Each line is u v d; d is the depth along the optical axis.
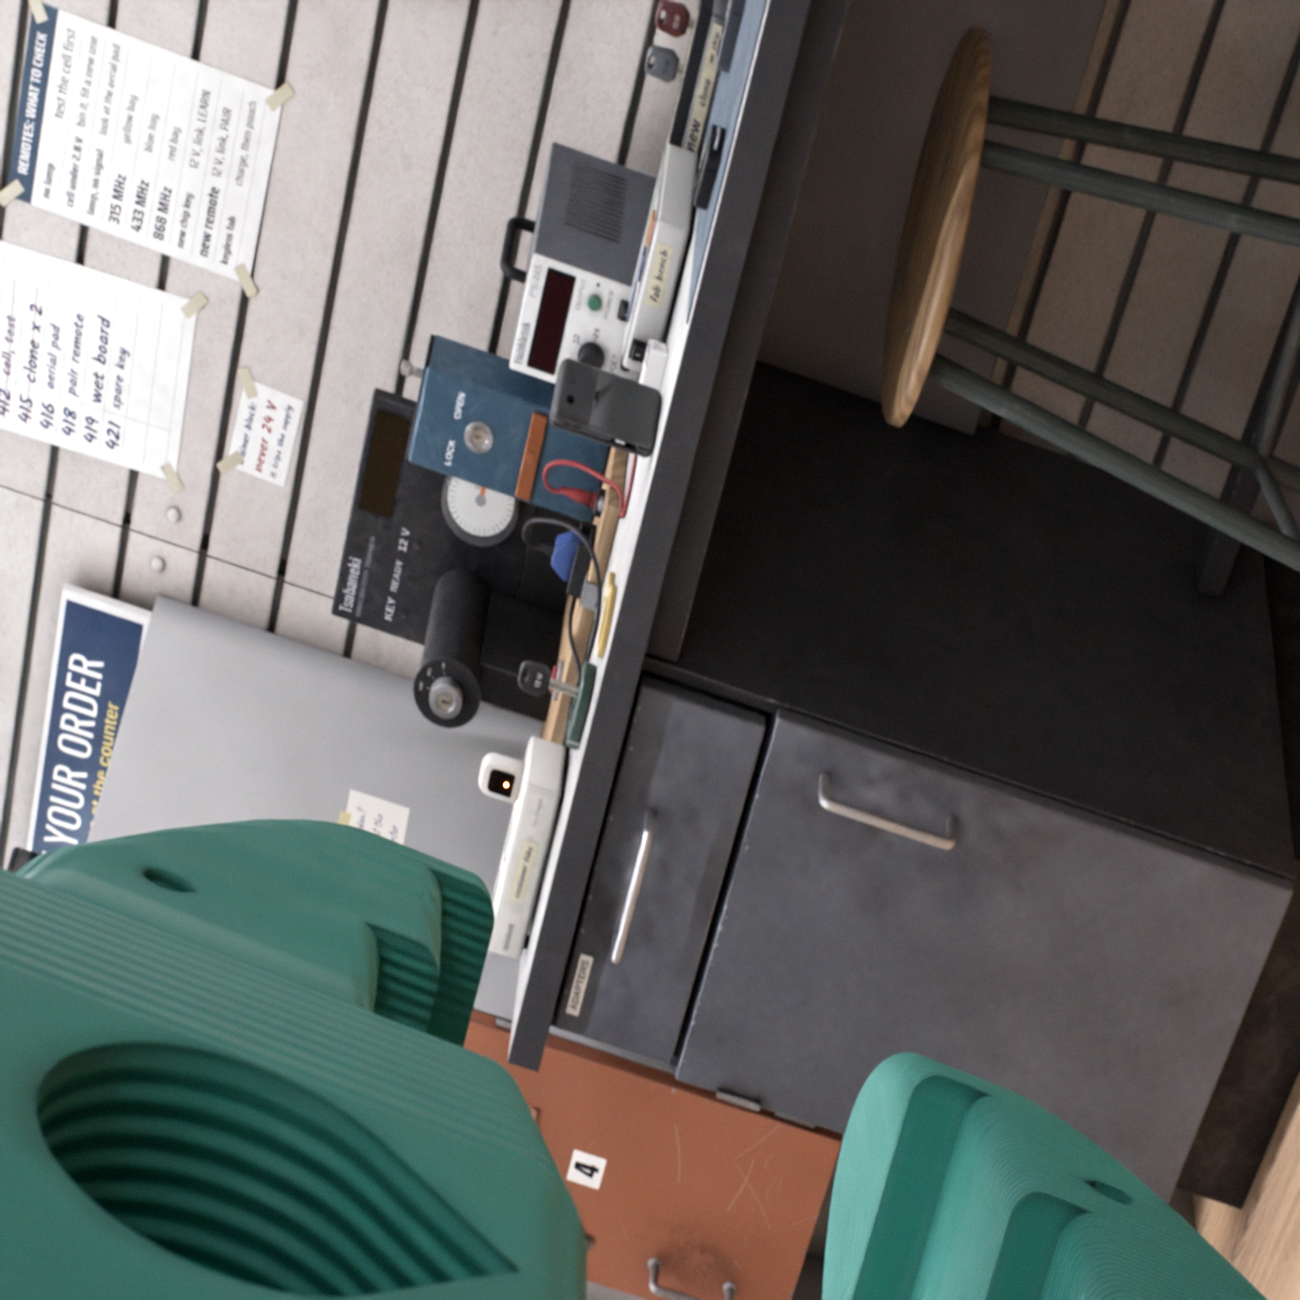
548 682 3.341
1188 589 3.522
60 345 3.730
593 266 3.323
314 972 0.093
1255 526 3.034
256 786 3.722
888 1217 0.112
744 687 3.188
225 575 3.874
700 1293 3.754
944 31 3.356
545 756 3.370
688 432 2.998
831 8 2.817
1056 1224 0.101
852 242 3.489
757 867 3.270
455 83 3.521
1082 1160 0.107
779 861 3.264
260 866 0.100
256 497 3.813
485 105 3.530
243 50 3.522
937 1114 0.111
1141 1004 3.316
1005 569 3.448
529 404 3.437
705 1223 3.697
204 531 3.857
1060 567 3.480
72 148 3.600
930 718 3.241
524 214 3.605
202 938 0.092
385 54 3.510
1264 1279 3.399
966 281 3.501
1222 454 3.261
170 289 3.681
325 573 3.860
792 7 2.775
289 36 3.521
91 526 3.855
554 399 3.059
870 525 3.430
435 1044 0.055
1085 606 3.446
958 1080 0.111
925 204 3.093
